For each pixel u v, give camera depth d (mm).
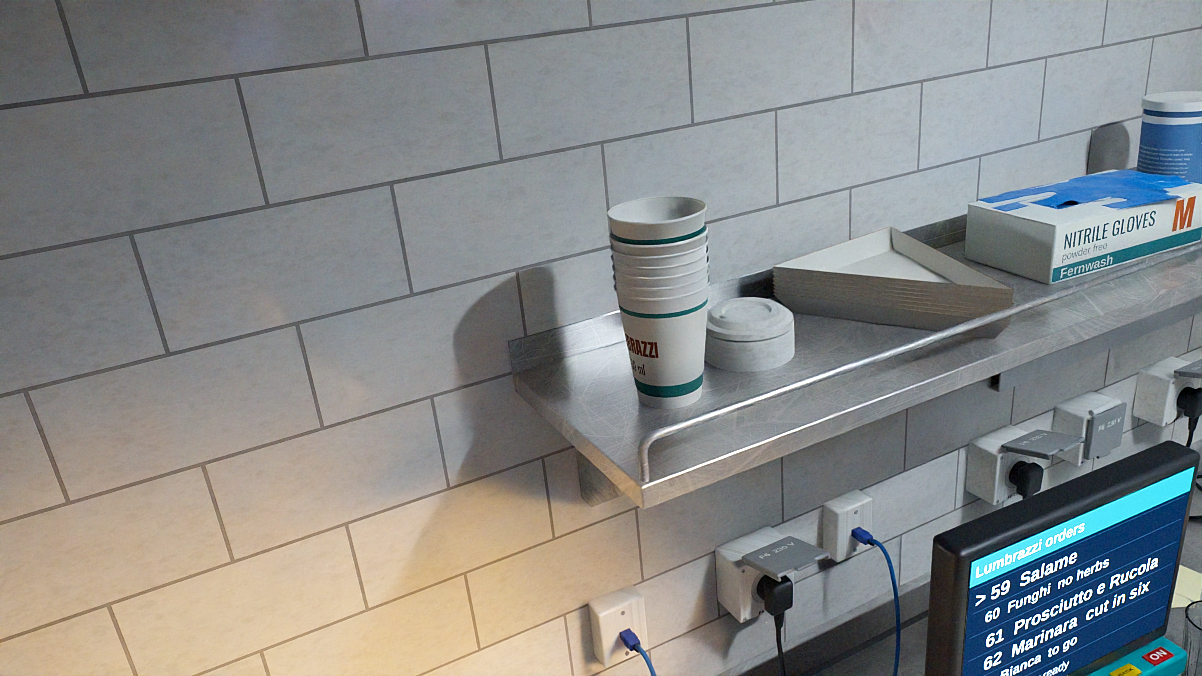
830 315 933
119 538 756
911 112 1020
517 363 879
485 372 869
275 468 800
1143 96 1204
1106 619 1014
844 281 904
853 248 996
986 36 1037
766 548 1050
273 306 755
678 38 854
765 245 981
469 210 810
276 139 715
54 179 654
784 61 918
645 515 1022
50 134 644
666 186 899
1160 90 1217
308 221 747
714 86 889
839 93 964
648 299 726
